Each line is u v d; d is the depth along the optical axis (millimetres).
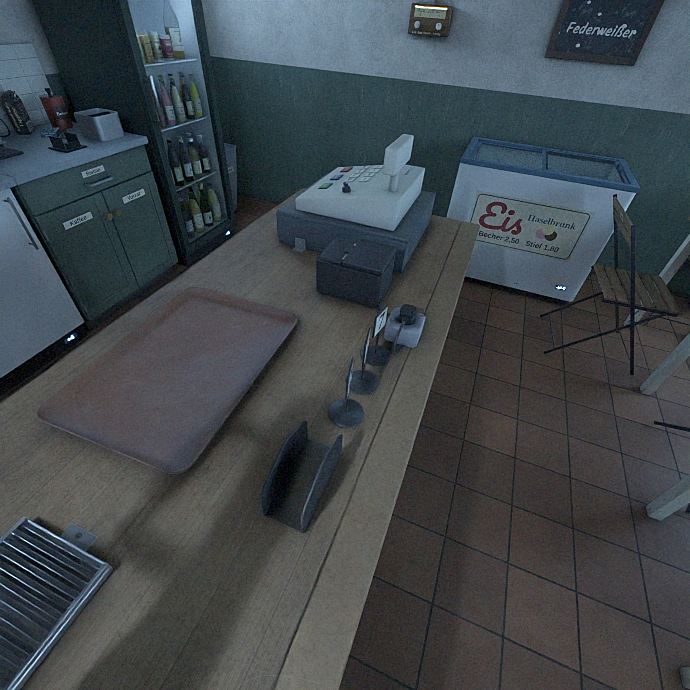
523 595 1315
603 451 1771
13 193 1638
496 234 2495
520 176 2232
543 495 1593
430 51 2508
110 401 714
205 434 671
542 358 2228
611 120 2380
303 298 997
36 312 1840
